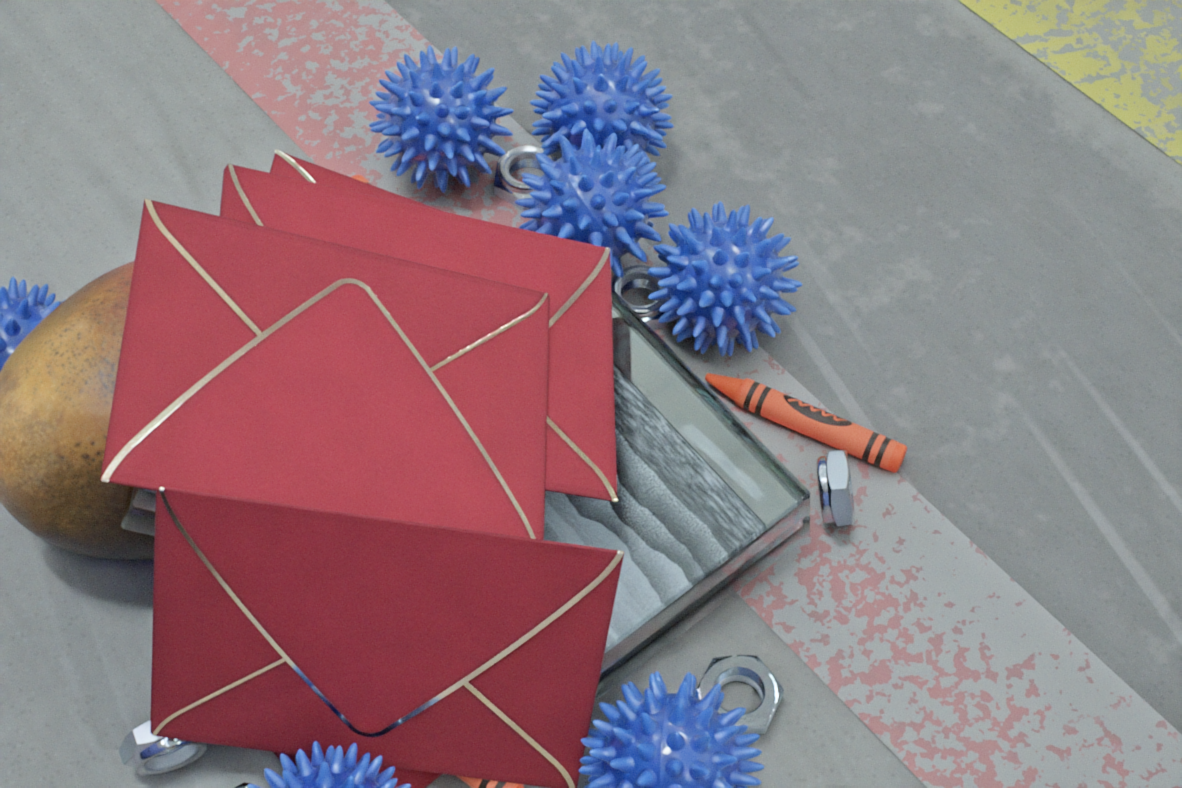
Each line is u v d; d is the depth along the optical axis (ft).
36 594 2.579
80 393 2.341
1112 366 2.789
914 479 2.675
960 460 2.693
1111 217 2.960
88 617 2.557
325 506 2.204
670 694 2.299
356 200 2.433
